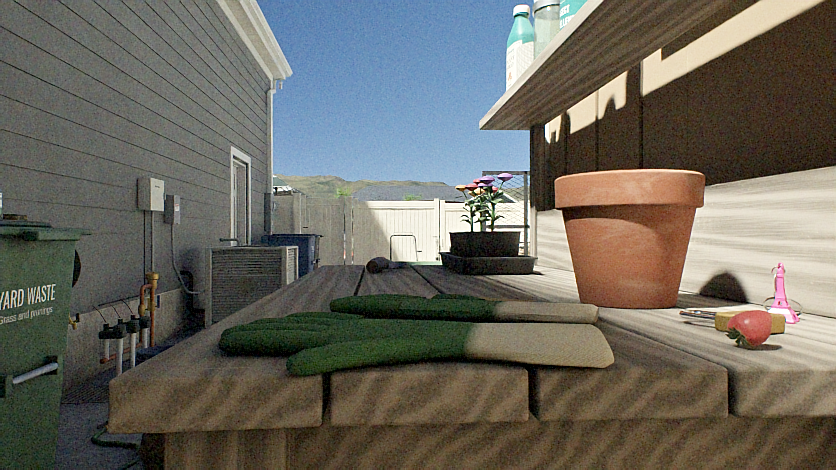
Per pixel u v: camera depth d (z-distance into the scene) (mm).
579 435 400
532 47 1178
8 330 1617
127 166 4464
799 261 567
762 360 349
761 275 621
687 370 329
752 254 635
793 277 575
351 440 388
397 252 10824
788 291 582
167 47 5328
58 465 2416
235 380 309
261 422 310
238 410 309
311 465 386
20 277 1656
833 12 601
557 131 1483
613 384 325
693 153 853
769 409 332
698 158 840
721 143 785
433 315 491
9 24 3064
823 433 413
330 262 10729
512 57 1332
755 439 410
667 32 809
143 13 4783
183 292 5685
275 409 311
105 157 4086
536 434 398
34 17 3297
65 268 1894
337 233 10740
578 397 324
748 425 409
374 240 10795
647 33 812
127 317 4426
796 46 651
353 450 388
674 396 328
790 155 658
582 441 400
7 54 3045
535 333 353
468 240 1145
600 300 603
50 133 3421
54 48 3474
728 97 771
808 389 334
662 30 801
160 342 5092
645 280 580
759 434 410
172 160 5433
